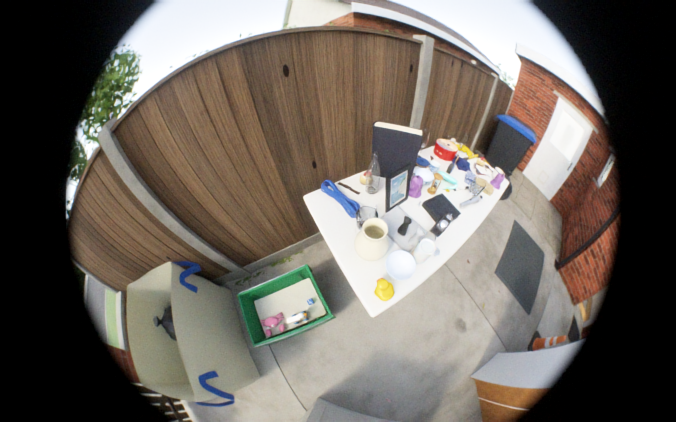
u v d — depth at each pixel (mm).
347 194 869
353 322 1032
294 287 1093
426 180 898
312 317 950
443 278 1182
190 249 760
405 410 472
